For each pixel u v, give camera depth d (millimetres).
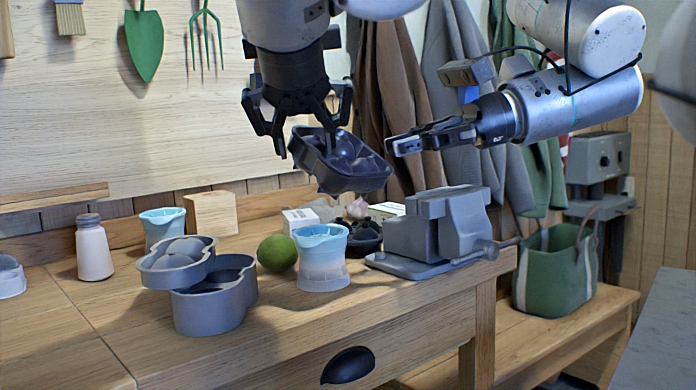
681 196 2104
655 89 343
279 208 1320
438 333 932
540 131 753
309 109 670
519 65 770
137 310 767
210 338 668
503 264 963
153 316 744
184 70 1125
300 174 1381
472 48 1502
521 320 1691
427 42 1539
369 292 794
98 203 1087
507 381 1448
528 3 798
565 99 743
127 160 1077
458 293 952
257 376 714
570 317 1689
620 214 2076
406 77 1372
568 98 744
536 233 1876
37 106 965
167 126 1118
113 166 1062
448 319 944
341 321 744
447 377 1384
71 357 632
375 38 1341
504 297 1884
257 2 535
